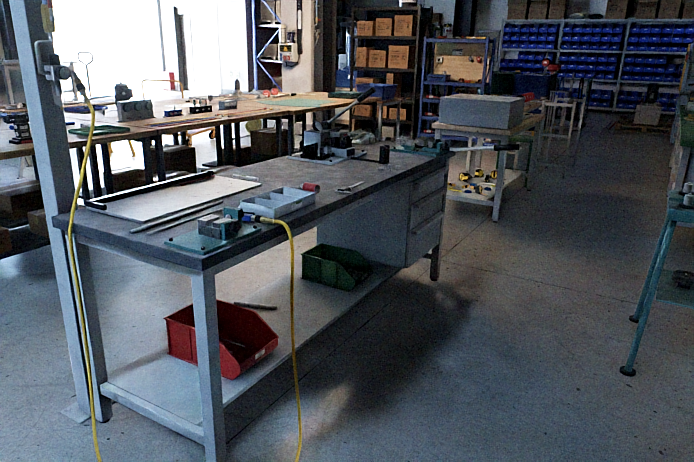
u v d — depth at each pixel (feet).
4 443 6.534
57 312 9.695
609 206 17.083
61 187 6.064
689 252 13.290
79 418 6.945
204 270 5.100
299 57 27.807
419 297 10.585
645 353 8.792
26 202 12.780
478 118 14.735
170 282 11.004
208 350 5.367
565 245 13.582
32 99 5.731
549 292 10.928
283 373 8.045
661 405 7.505
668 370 8.335
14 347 8.568
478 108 14.660
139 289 10.664
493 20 47.232
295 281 9.761
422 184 9.308
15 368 8.023
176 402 6.415
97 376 6.656
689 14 39.025
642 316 8.053
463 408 7.352
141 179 14.160
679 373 8.264
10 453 6.379
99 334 6.566
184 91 53.619
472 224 15.044
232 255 5.287
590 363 8.476
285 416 7.116
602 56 43.368
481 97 15.285
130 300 10.203
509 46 45.713
